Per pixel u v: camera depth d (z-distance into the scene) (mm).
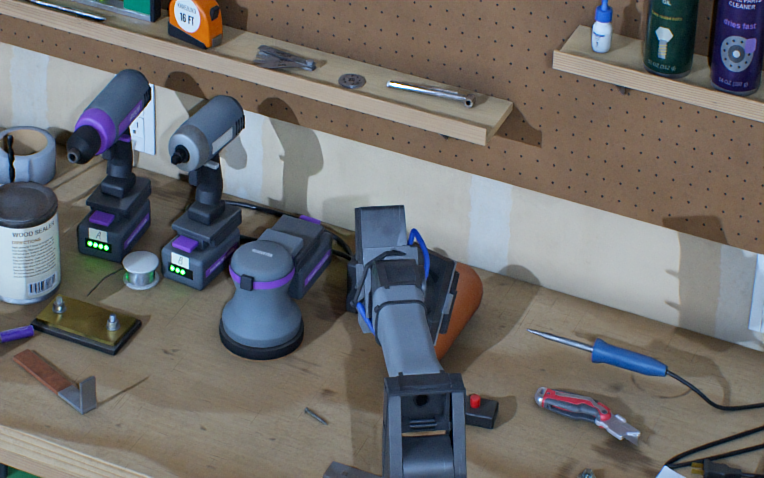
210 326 3267
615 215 3269
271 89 3413
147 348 3219
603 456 3048
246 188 3542
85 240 3389
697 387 3179
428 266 2759
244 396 3135
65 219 3485
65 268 3377
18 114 3682
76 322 3242
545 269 3361
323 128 3402
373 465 3020
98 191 3414
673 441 3078
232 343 3207
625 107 3162
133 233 3408
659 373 3133
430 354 2535
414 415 2515
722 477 3007
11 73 3652
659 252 3263
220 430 3072
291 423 3088
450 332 3184
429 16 3238
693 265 3247
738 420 3120
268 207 3528
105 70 3536
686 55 3009
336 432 3075
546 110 3219
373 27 3287
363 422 3094
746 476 3014
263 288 3162
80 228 3385
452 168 3358
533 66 3198
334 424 3089
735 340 3270
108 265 3386
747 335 3257
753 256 3198
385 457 2505
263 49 3328
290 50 3343
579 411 3099
